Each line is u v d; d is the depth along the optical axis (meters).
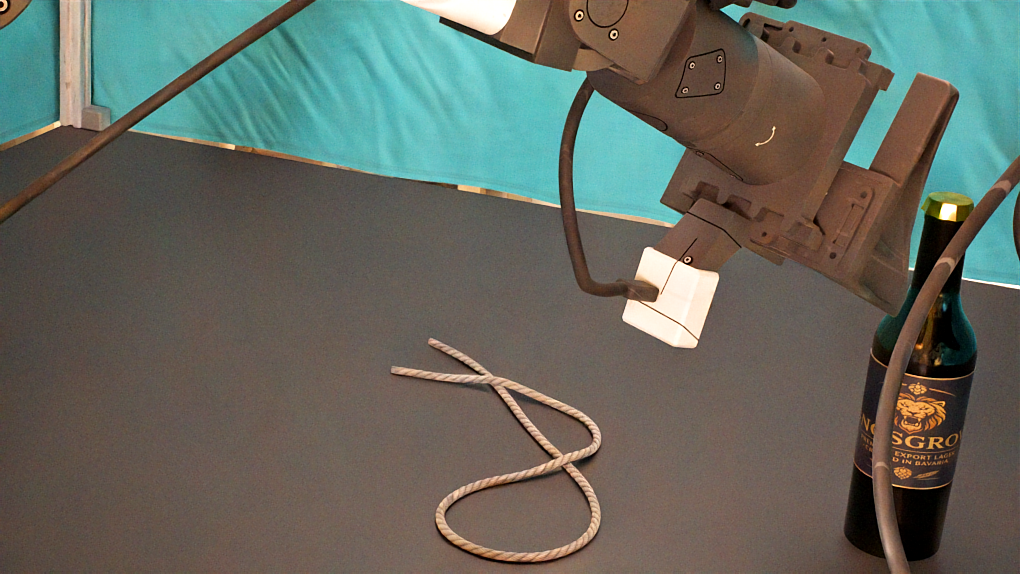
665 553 0.987
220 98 1.611
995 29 1.389
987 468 1.124
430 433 1.102
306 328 1.240
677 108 0.767
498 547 0.977
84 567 0.921
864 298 0.855
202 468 1.034
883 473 0.611
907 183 0.845
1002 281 1.449
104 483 1.007
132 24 1.607
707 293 0.825
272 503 1.002
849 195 0.827
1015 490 1.098
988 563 1.008
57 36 1.616
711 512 1.037
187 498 0.999
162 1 1.592
